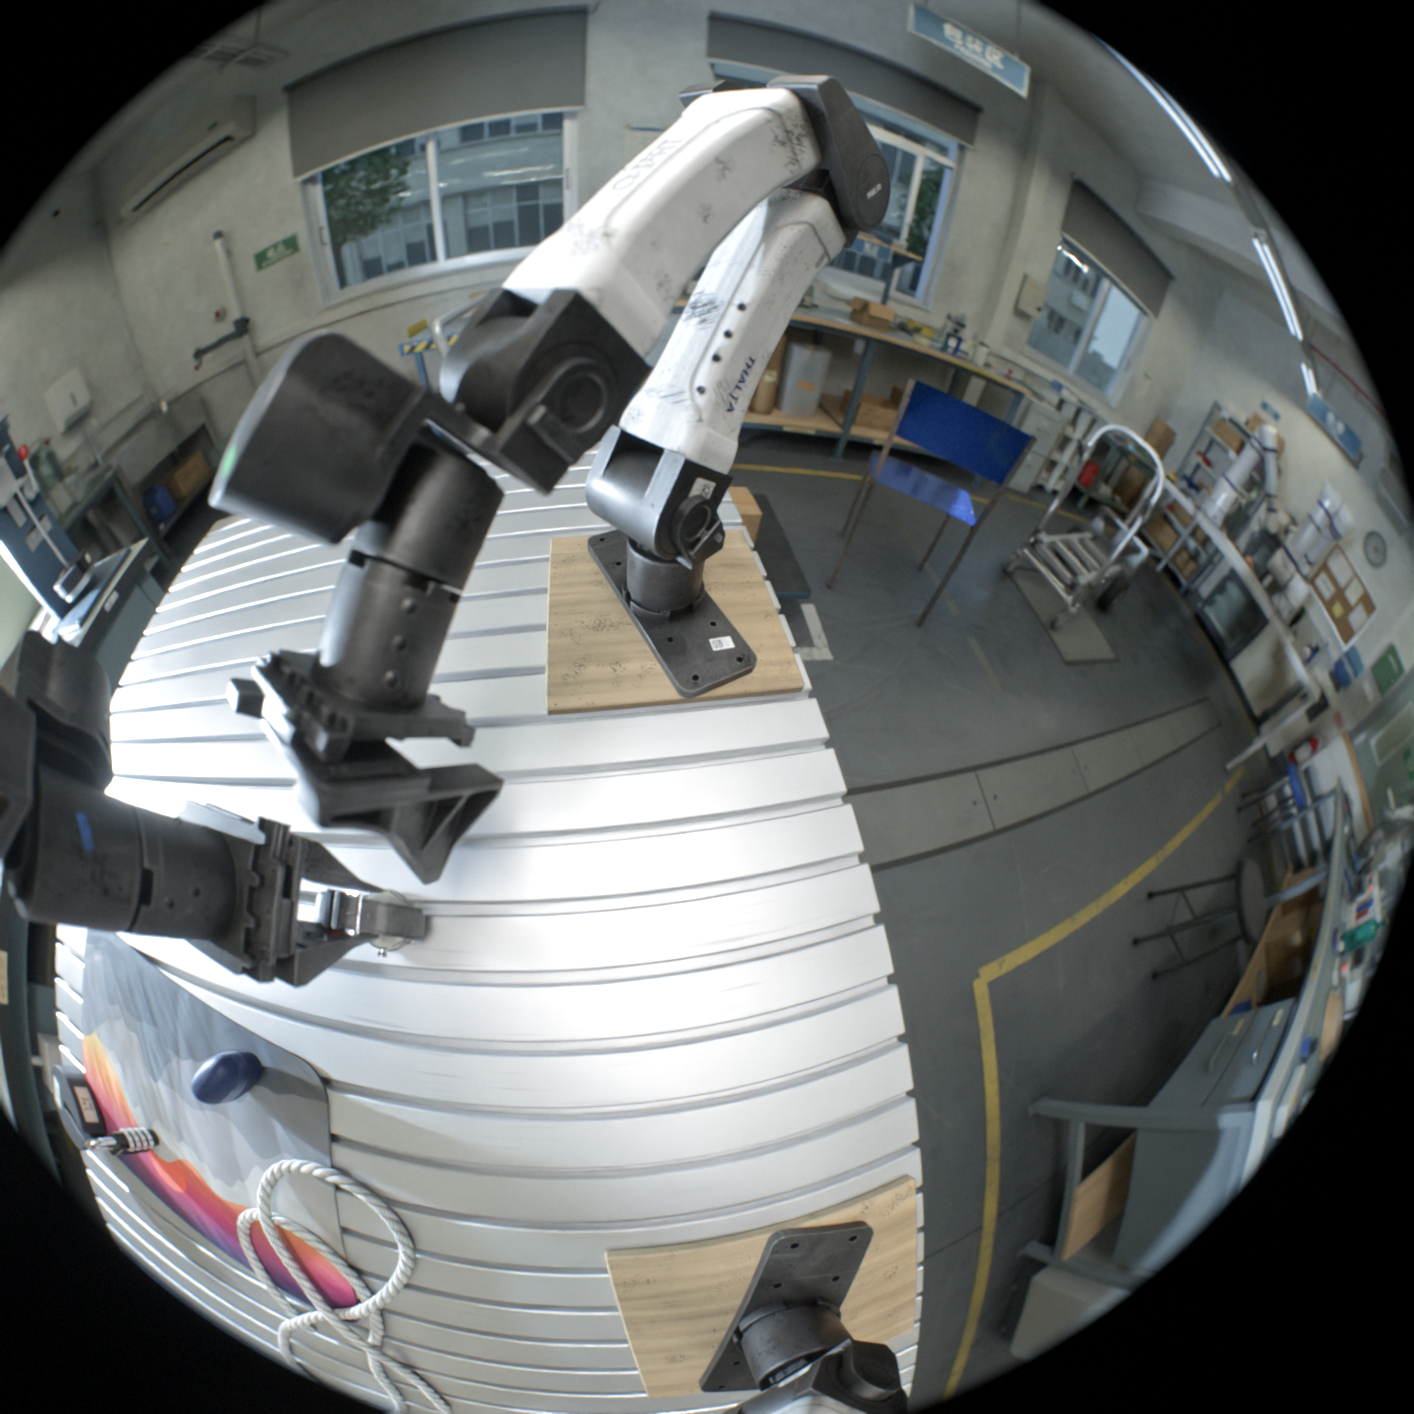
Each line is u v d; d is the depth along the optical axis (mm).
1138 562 1431
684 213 116
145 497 1440
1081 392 1997
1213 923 603
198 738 287
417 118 692
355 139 665
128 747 260
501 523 457
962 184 989
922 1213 102
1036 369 1964
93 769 75
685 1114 173
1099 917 798
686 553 277
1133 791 1046
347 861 247
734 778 301
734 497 1240
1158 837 917
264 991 178
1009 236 1168
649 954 232
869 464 1446
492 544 436
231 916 116
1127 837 941
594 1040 208
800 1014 215
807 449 2219
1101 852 926
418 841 182
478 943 228
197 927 97
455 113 736
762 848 273
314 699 133
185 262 734
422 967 214
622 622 364
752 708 334
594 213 113
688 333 204
